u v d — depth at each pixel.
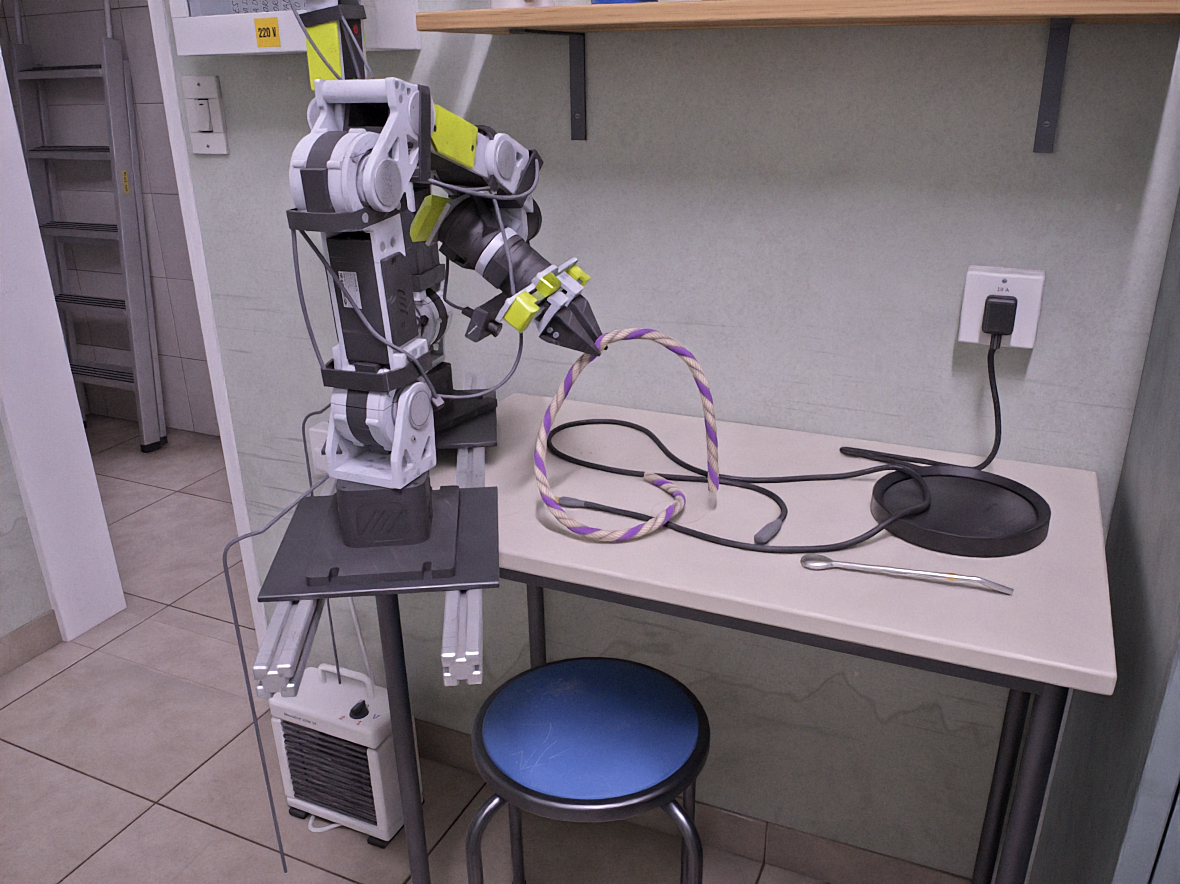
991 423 1.153
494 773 1.106
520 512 1.032
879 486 1.035
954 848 1.394
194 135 1.481
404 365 0.821
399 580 0.823
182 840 1.600
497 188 0.929
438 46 1.268
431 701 1.737
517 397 1.390
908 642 0.806
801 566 0.914
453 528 0.896
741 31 1.107
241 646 0.926
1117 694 0.885
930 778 1.368
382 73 1.317
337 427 0.847
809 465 1.143
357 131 0.745
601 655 1.534
